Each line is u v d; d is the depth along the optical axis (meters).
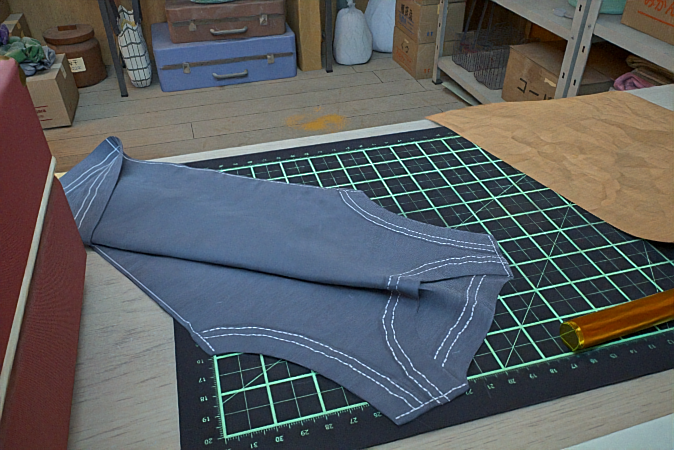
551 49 2.003
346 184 0.455
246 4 2.436
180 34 2.445
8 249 0.225
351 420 0.279
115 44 2.369
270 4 2.458
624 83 1.619
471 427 0.279
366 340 0.318
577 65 1.629
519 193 0.442
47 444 0.230
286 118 2.307
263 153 0.498
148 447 0.272
